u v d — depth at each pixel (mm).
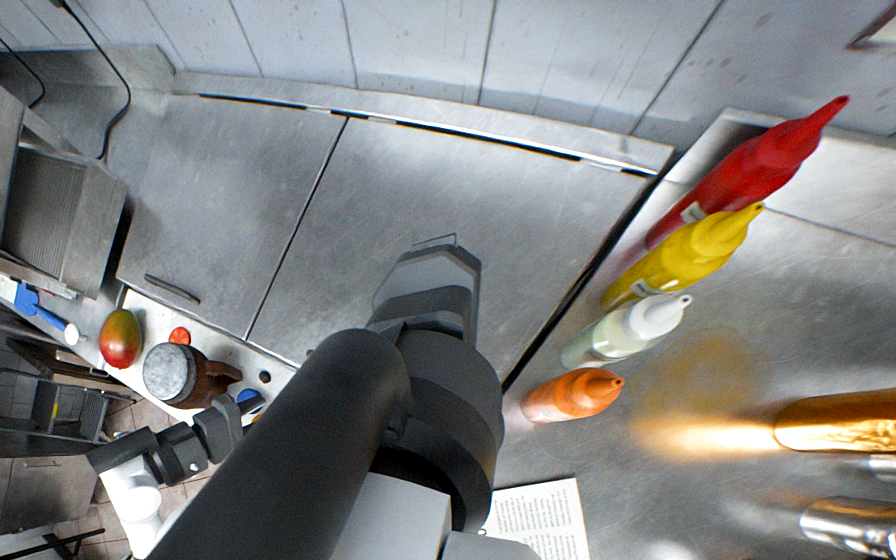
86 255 725
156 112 714
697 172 341
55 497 1944
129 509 434
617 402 427
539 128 390
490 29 336
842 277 310
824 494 340
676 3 243
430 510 82
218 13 474
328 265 547
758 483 368
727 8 229
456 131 435
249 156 584
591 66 318
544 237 408
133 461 452
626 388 420
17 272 771
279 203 571
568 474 464
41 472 1761
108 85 766
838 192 280
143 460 452
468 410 109
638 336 310
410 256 168
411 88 450
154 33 567
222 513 57
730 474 380
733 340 363
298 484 61
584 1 274
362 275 524
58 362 1693
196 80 608
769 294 341
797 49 227
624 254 401
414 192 471
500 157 416
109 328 747
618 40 286
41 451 1747
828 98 240
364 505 92
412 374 116
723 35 244
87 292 776
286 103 538
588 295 425
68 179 693
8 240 835
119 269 776
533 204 408
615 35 284
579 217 388
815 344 328
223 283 647
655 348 400
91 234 707
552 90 361
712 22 241
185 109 632
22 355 1599
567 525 463
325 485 64
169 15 515
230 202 615
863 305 305
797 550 357
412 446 102
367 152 492
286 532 56
